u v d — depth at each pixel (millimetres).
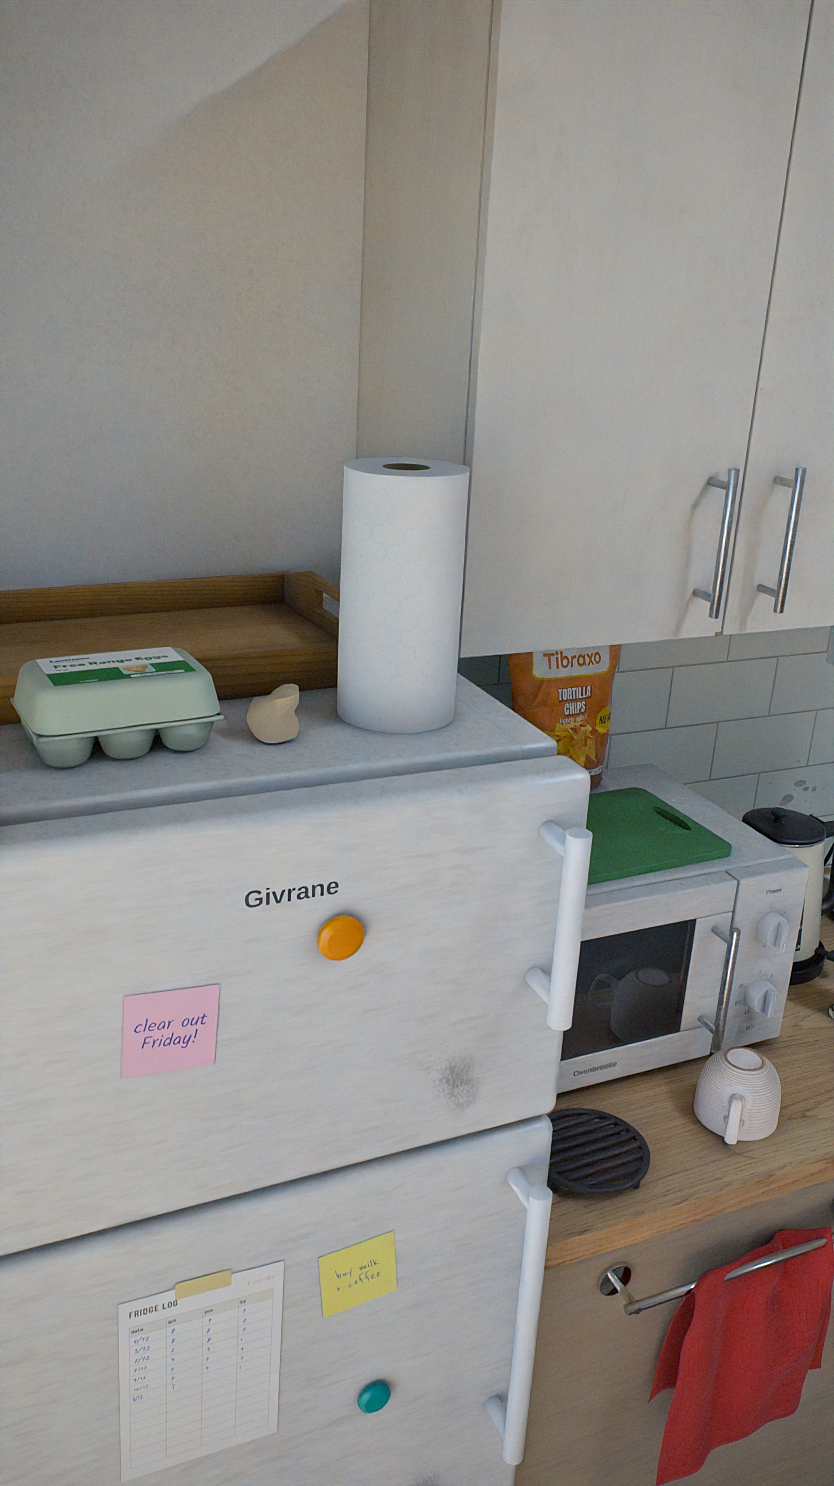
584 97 1151
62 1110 944
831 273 1334
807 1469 1684
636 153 1192
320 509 1527
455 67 1177
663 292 1257
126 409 1389
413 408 1347
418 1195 1135
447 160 1212
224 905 940
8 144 1250
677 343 1285
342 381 1481
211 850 918
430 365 1297
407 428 1368
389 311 1379
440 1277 1186
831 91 1256
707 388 1320
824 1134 1452
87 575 1436
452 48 1179
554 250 1192
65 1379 1038
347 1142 1076
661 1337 1437
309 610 1392
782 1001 1588
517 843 1037
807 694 1972
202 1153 1014
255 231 1379
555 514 1296
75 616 1353
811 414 1389
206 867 922
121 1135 975
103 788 950
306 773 1003
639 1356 1432
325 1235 1104
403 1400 1226
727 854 1528
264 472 1481
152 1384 1079
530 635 1337
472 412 1223
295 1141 1051
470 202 1178
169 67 1286
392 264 1359
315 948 989
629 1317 1398
